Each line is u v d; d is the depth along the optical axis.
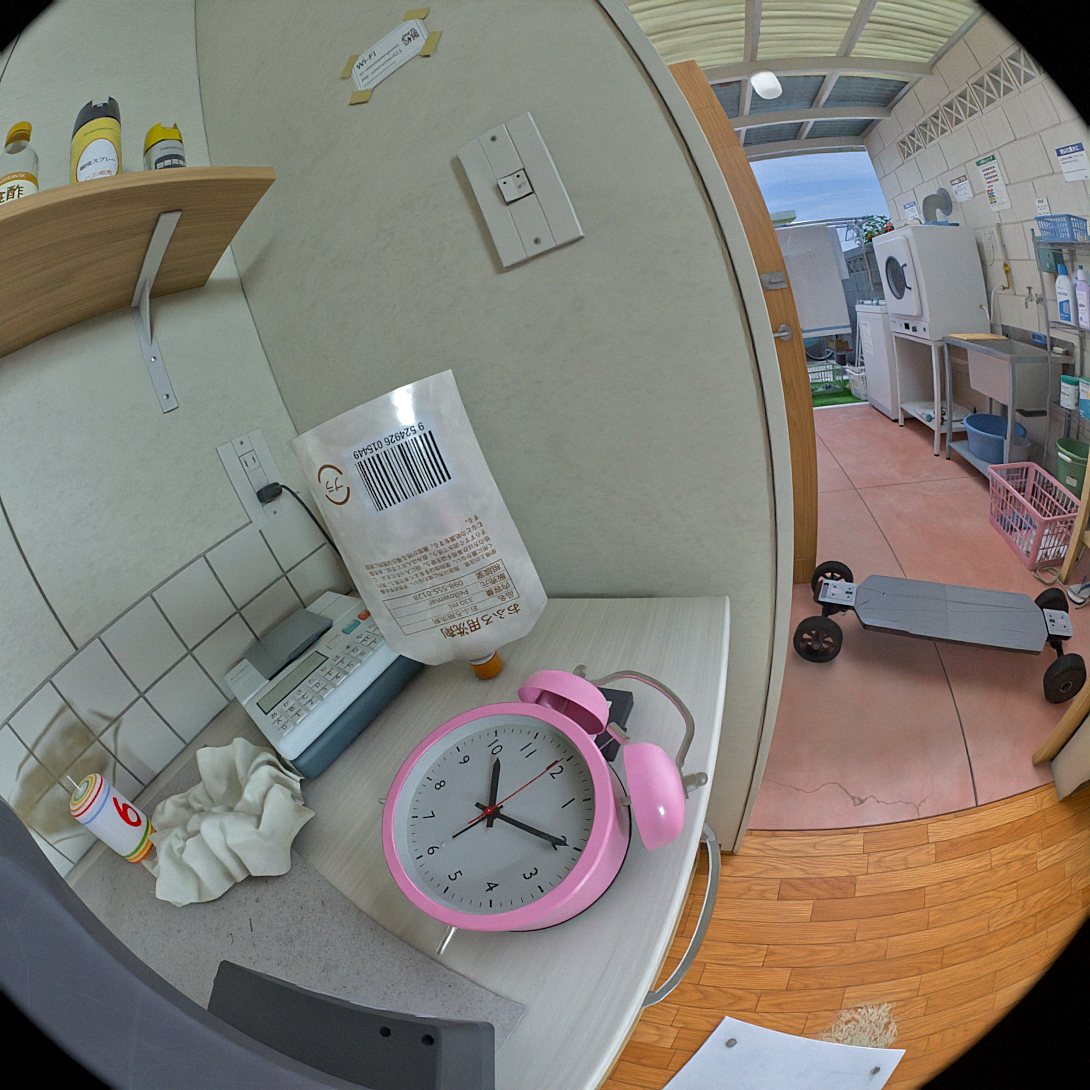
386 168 0.257
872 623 0.814
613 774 0.157
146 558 0.311
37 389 0.186
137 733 0.256
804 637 1.071
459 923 0.101
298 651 0.321
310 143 0.260
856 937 0.265
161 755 0.272
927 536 1.099
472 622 0.289
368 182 0.271
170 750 0.284
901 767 0.537
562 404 0.318
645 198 0.205
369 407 0.203
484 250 0.273
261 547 0.434
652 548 0.347
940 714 0.565
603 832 0.119
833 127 1.334
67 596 0.222
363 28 0.160
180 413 0.351
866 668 0.842
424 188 0.259
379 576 0.253
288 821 0.199
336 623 0.368
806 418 0.997
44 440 0.202
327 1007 0.057
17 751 0.118
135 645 0.280
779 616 0.313
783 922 0.397
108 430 0.272
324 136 0.252
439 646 0.297
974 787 0.341
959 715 0.519
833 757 0.685
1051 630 0.340
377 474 0.214
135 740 0.251
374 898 0.147
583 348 0.286
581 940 0.109
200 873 0.136
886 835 0.425
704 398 0.263
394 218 0.284
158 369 0.317
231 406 0.411
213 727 0.330
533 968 0.100
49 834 0.109
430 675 0.327
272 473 0.454
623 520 0.347
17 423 0.169
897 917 0.240
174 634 0.323
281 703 0.265
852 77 0.647
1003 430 1.013
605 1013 0.071
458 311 0.312
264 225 0.340
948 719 0.536
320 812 0.212
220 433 0.399
